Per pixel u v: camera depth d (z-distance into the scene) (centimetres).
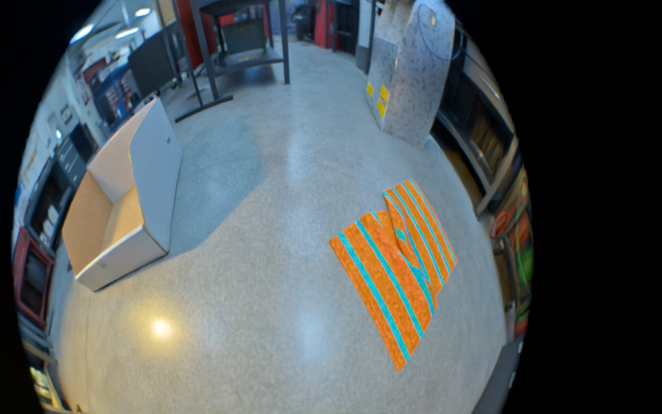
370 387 29.4
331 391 30.9
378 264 40.4
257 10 161.8
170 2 52.6
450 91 49.3
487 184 26.3
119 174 59.6
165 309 42.0
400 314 34.3
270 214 50.4
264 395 32.2
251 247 46.8
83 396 24.8
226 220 51.4
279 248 45.8
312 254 44.2
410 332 31.9
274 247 46.1
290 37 314.4
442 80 24.7
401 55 31.2
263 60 81.5
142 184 36.8
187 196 58.5
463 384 18.3
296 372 33.7
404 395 26.1
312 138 64.2
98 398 27.3
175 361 36.1
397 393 26.9
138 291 45.1
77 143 151.0
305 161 58.4
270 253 45.5
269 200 52.6
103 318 41.8
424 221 43.6
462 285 31.9
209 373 34.8
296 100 82.1
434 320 31.3
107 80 74.7
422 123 49.2
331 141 62.8
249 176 58.0
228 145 68.2
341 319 37.0
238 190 55.9
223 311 40.7
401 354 30.4
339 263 42.4
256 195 54.0
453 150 64.8
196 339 38.3
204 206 55.0
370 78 69.3
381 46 43.1
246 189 55.6
